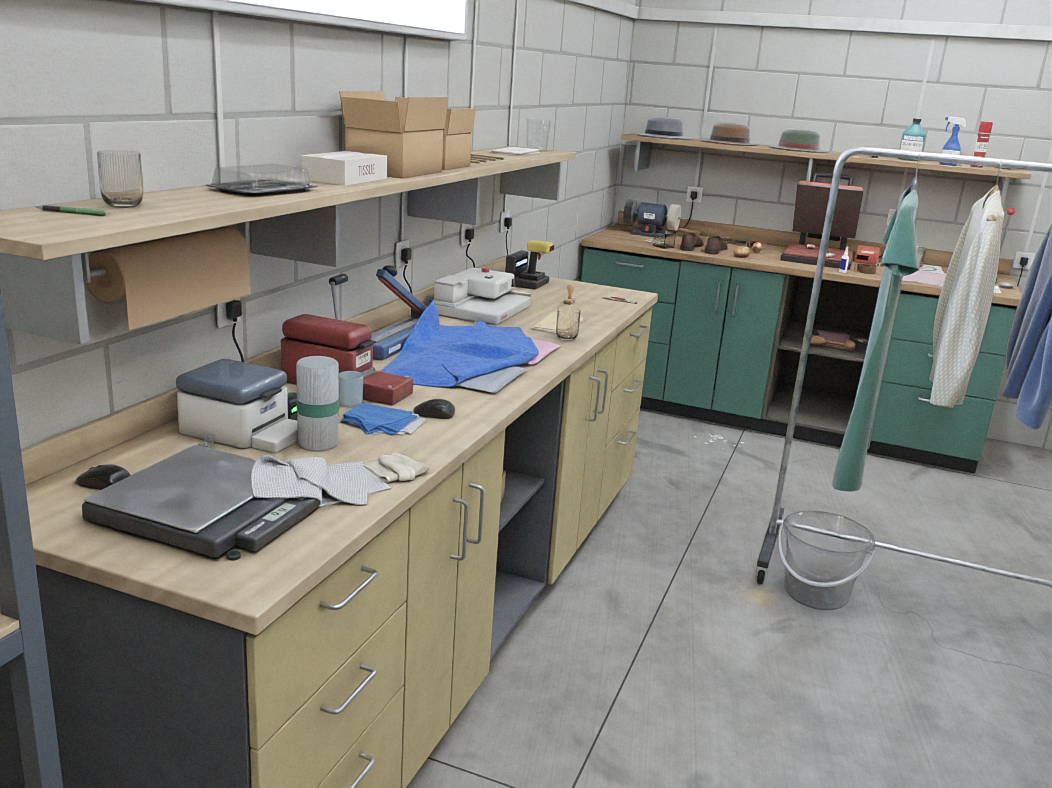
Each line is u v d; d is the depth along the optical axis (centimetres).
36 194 170.0
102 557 155.1
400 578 193.1
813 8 469.5
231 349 231.4
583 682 275.8
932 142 467.5
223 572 153.4
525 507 301.2
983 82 451.8
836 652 300.0
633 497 398.8
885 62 464.7
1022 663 301.8
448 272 342.2
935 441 447.6
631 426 380.4
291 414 214.8
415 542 196.9
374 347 265.0
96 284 179.4
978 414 436.8
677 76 503.5
